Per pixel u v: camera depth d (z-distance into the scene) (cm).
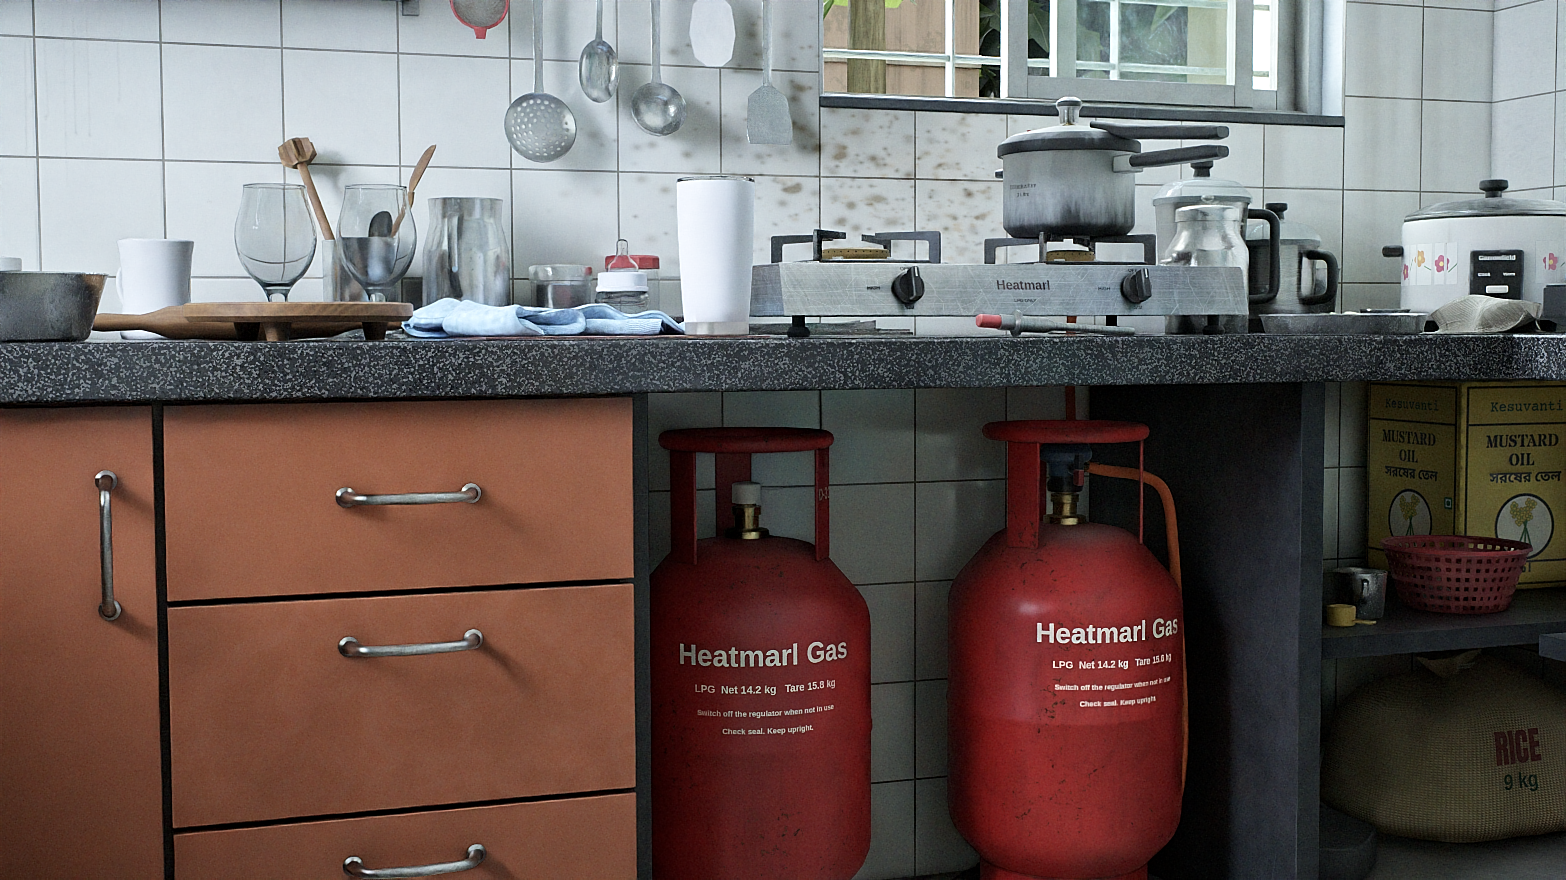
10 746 172.8
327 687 182.3
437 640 185.7
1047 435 227.7
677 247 250.9
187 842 178.7
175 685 177.5
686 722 211.5
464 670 186.8
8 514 171.6
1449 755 255.8
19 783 173.3
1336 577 244.6
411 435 183.7
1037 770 226.0
